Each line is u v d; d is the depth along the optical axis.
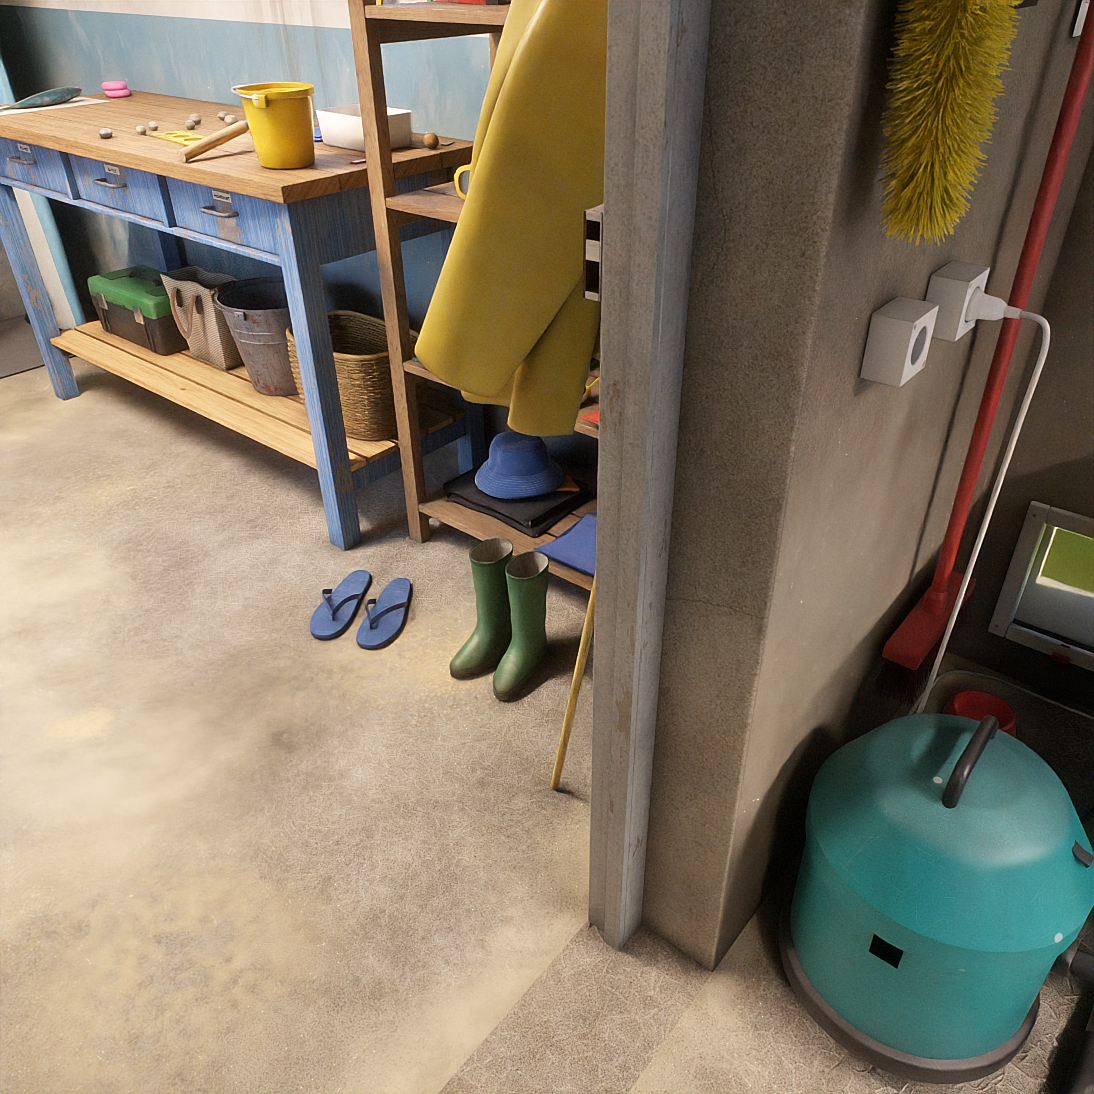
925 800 1.062
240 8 2.506
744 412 0.883
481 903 1.457
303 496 2.547
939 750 1.115
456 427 2.506
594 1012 1.307
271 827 1.587
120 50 2.959
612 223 0.824
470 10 1.530
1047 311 1.550
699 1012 1.307
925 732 1.144
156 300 2.764
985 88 0.676
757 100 0.742
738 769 1.119
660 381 0.877
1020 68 0.992
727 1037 1.277
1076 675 1.805
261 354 2.497
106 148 2.136
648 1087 1.221
